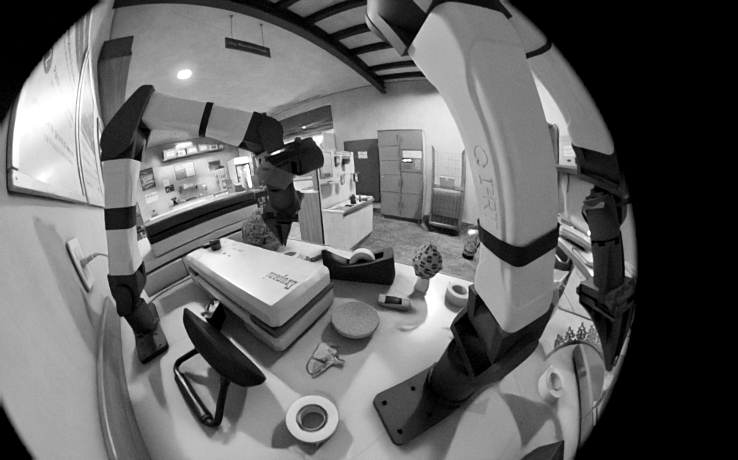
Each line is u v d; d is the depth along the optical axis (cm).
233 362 17.9
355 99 317.4
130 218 22.3
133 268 24.4
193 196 570.0
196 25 60.1
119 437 7.9
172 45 75.0
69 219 20.4
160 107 16.8
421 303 30.7
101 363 14.9
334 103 351.4
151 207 465.8
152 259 45.9
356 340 26.5
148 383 20.1
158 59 86.4
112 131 13.4
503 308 8.0
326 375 22.1
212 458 12.1
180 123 20.2
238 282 28.3
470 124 5.5
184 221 51.0
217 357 18.5
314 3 59.6
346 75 240.7
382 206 368.6
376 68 193.5
